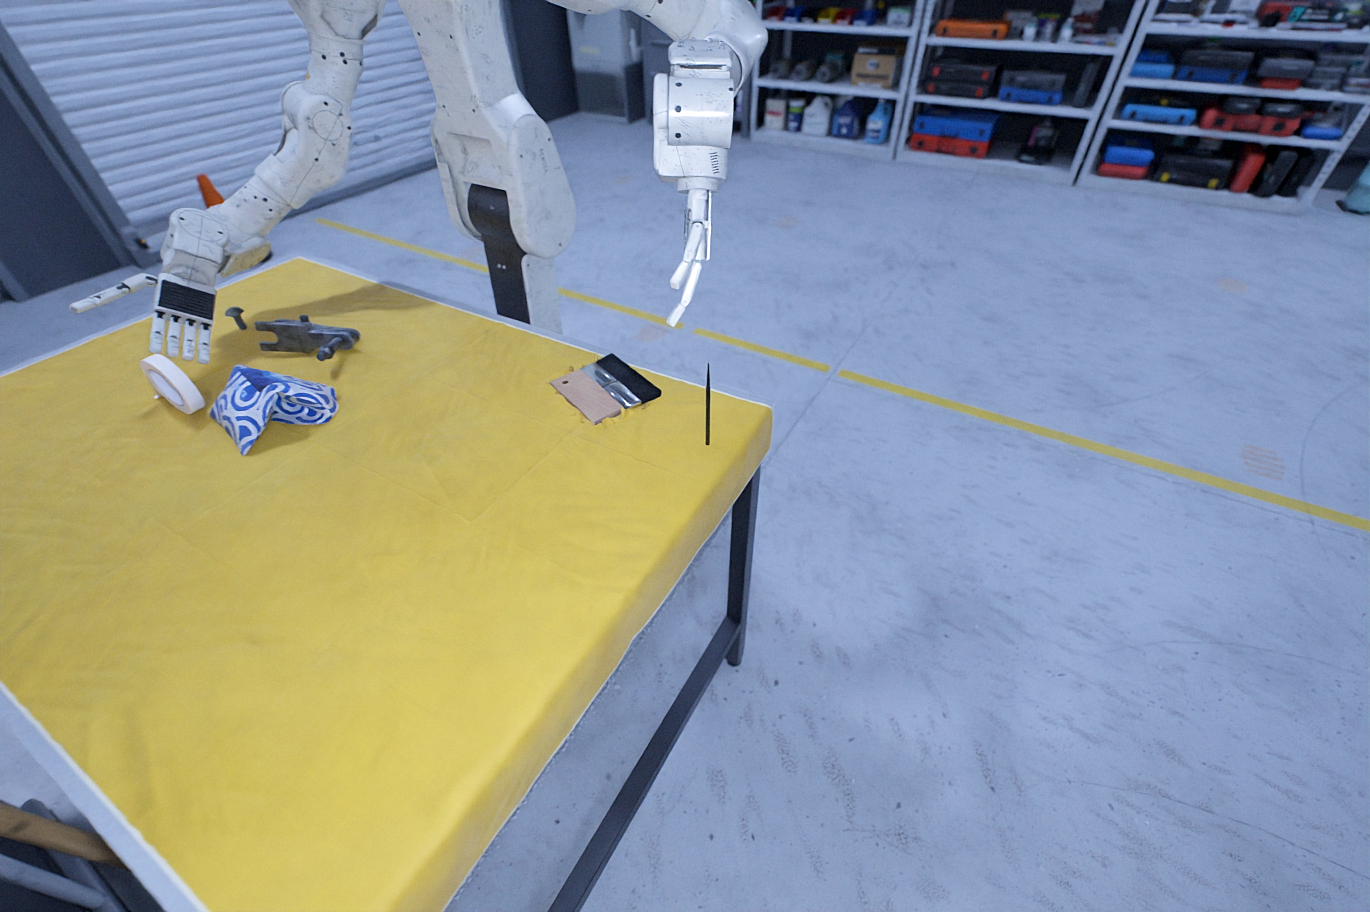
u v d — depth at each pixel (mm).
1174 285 3003
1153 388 2360
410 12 961
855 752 1350
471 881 1180
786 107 4929
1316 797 1269
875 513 1889
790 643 1555
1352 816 1241
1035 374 2445
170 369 923
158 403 1009
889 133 4923
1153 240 3417
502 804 588
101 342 1158
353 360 1100
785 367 2513
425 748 578
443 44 971
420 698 616
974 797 1277
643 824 1249
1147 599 1638
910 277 3120
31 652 663
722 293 3021
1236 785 1288
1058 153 4434
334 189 4105
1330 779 1294
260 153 3658
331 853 514
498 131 1039
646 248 3453
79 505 832
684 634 1580
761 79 4811
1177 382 2387
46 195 3021
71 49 2873
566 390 1001
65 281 3184
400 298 1280
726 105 700
